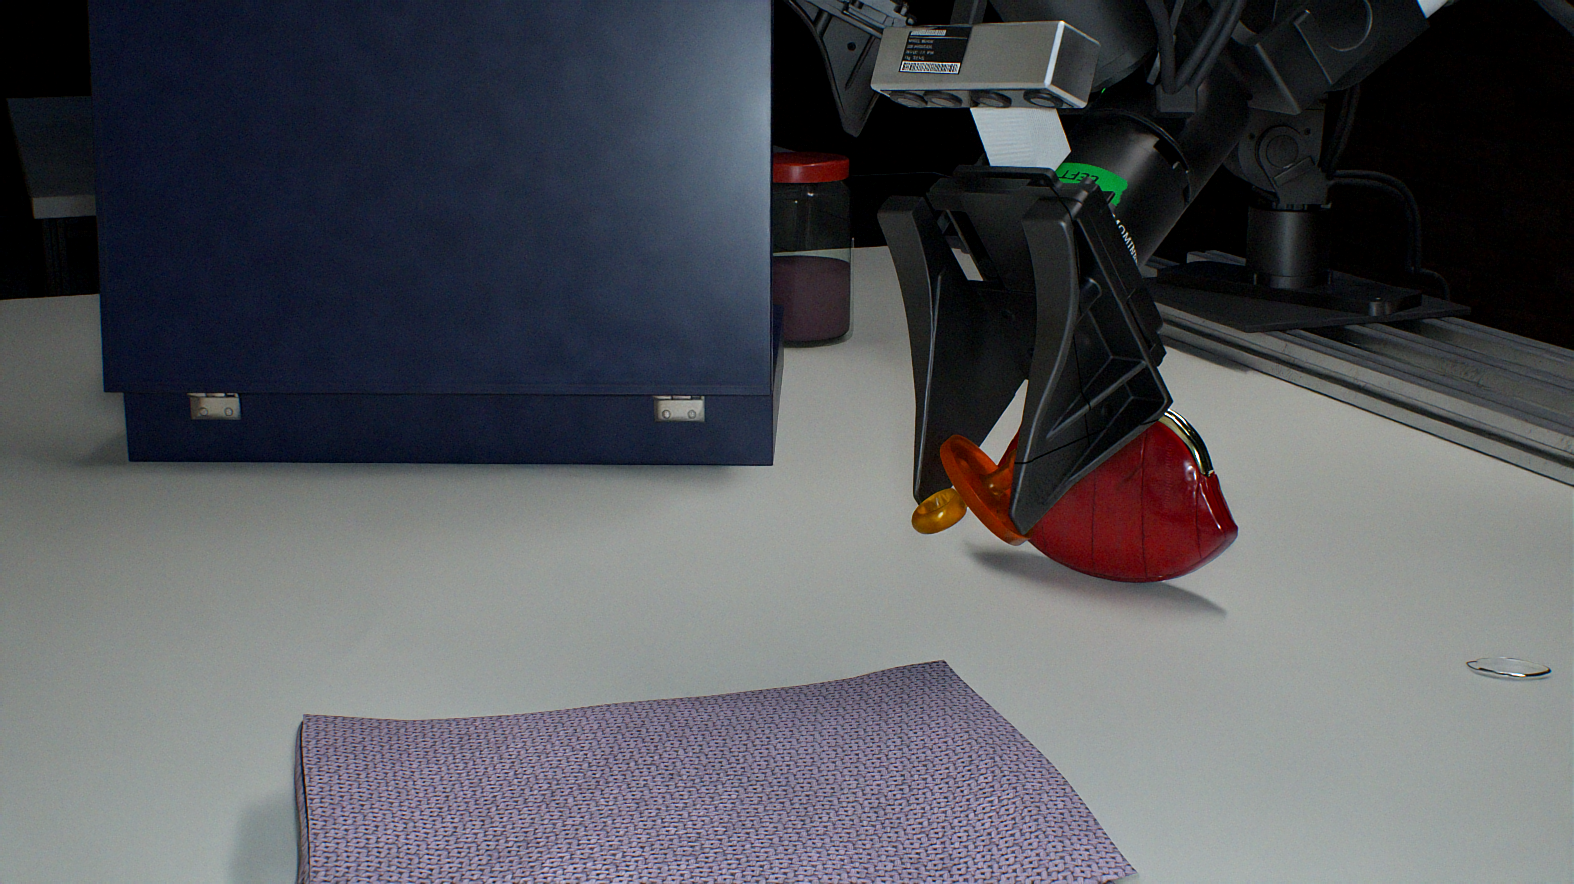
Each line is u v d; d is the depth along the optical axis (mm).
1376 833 732
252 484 1178
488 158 1157
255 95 1155
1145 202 794
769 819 673
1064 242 736
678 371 1172
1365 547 1061
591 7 1144
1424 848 720
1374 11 812
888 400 1380
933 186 803
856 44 1493
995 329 828
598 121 1153
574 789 694
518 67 1150
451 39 1148
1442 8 5784
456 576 1015
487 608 968
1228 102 822
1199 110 814
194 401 1214
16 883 693
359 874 628
